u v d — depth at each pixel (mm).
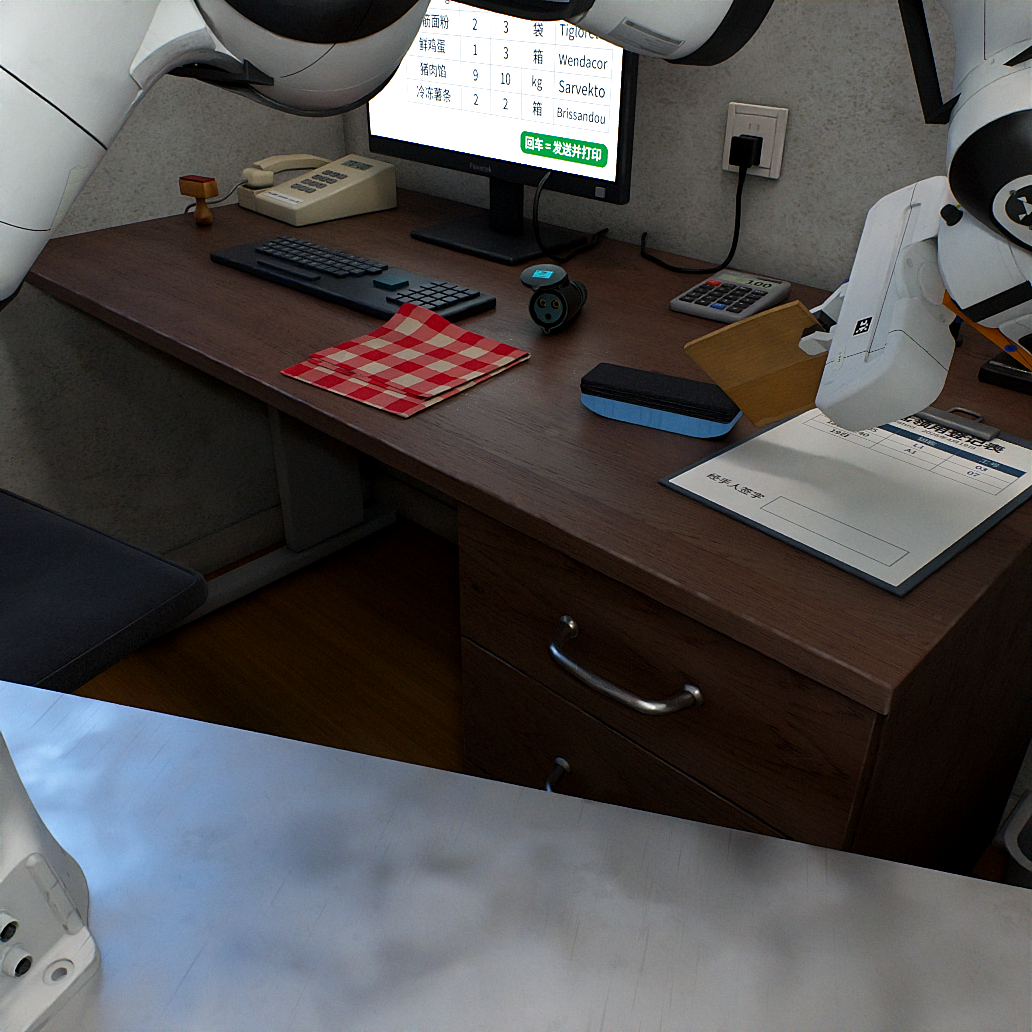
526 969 570
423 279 1270
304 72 417
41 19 373
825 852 643
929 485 817
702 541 747
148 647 1789
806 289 1285
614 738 851
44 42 376
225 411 1902
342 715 1635
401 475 2168
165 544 1912
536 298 1140
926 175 1153
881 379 640
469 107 1376
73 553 1216
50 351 1610
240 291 1269
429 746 1573
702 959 575
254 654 1773
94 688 1691
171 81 1595
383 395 976
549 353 1084
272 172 1630
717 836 654
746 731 734
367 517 2115
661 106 1367
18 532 1246
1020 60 491
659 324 1167
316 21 365
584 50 1208
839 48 1169
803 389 824
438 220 1591
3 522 1266
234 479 1977
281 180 1808
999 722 1032
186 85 1615
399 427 919
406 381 1002
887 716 662
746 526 767
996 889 619
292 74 421
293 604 1906
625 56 1172
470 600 928
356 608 1895
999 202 516
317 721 1622
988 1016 546
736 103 1280
